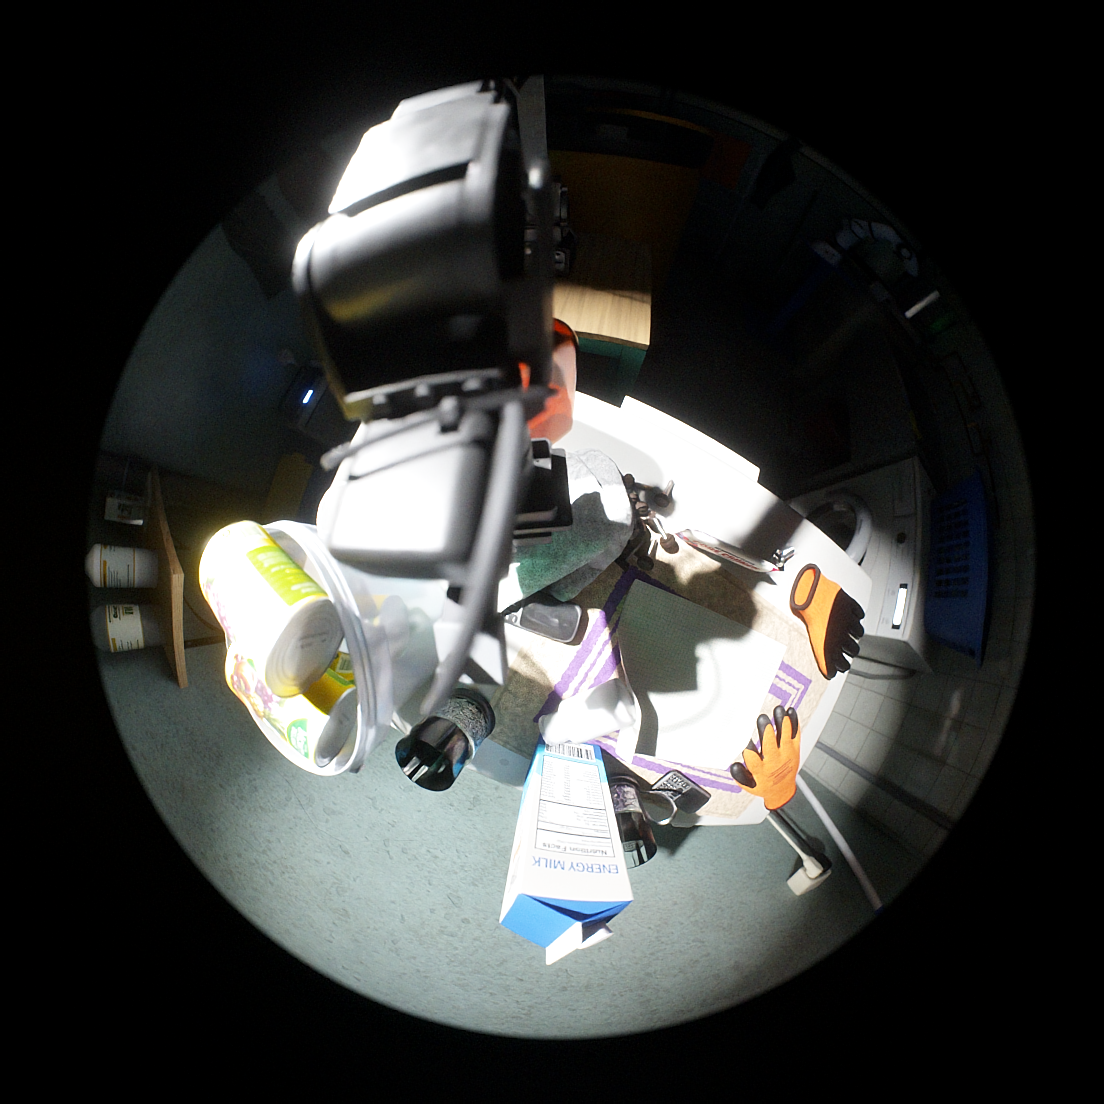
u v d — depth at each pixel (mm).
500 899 175
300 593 111
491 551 53
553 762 260
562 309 345
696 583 328
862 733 568
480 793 377
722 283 1292
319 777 222
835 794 509
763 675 321
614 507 264
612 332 342
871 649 575
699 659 323
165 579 113
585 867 123
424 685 326
